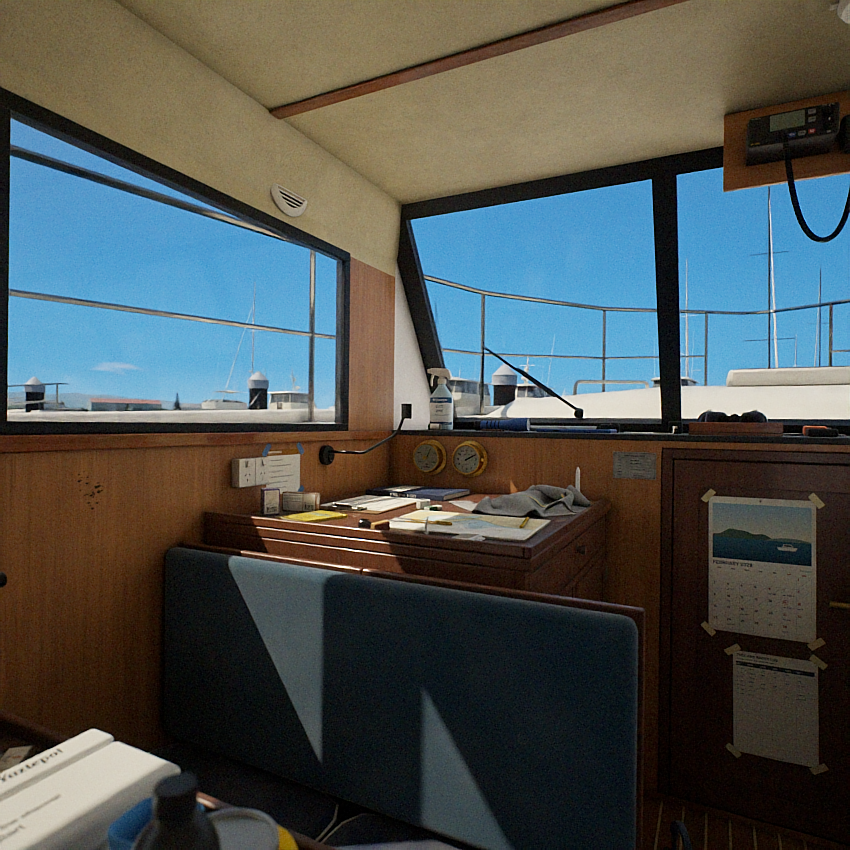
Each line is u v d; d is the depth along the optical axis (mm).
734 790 1712
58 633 1122
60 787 573
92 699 1185
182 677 1287
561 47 1249
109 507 1213
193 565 1273
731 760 1718
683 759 1774
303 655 1135
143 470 1285
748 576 1699
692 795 1763
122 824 490
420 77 1350
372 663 1063
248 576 1201
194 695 1270
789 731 1651
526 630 932
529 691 930
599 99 1446
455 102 1467
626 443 1858
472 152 1737
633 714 867
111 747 644
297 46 1256
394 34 1213
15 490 1050
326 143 1691
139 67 1213
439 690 1002
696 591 1760
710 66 1309
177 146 1353
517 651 939
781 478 1661
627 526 1855
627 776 865
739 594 1709
